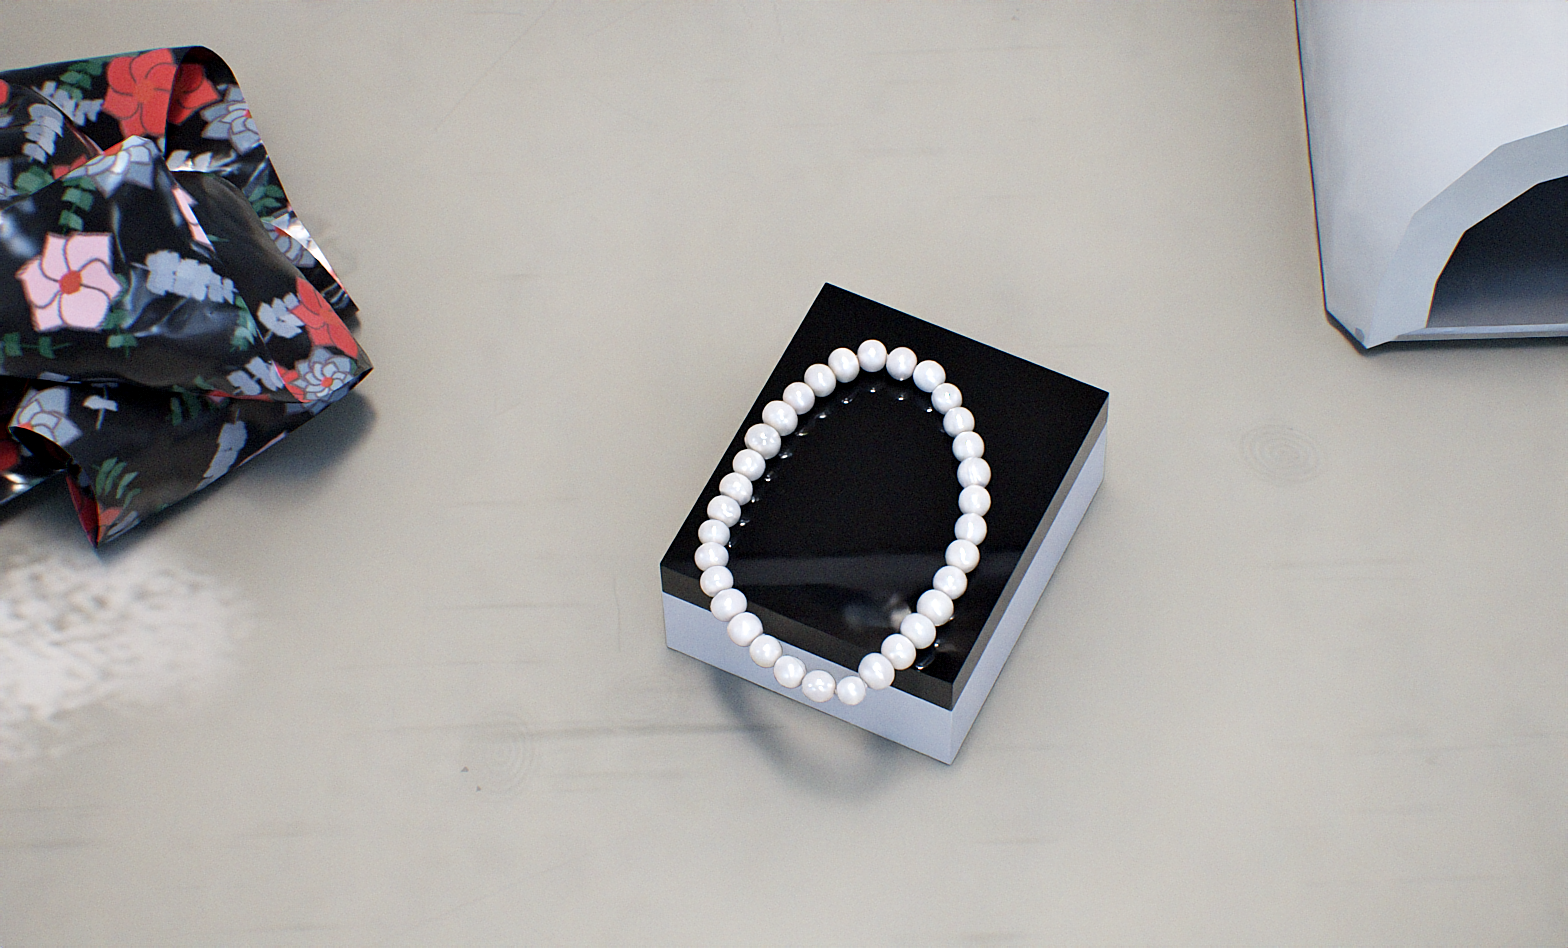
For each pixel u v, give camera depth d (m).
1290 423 0.889
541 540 0.878
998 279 0.910
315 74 0.944
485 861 0.839
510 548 0.877
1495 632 0.862
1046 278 0.910
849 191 0.924
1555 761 0.846
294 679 0.862
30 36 0.951
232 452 0.879
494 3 0.953
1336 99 0.889
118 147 0.843
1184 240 0.915
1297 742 0.849
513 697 0.859
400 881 0.838
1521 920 0.828
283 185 0.928
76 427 0.849
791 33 0.947
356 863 0.840
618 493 0.884
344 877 0.838
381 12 0.952
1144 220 0.918
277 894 0.837
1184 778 0.846
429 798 0.847
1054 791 0.845
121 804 0.848
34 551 0.880
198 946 0.831
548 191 0.925
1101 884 0.834
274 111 0.938
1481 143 0.840
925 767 0.848
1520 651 0.859
